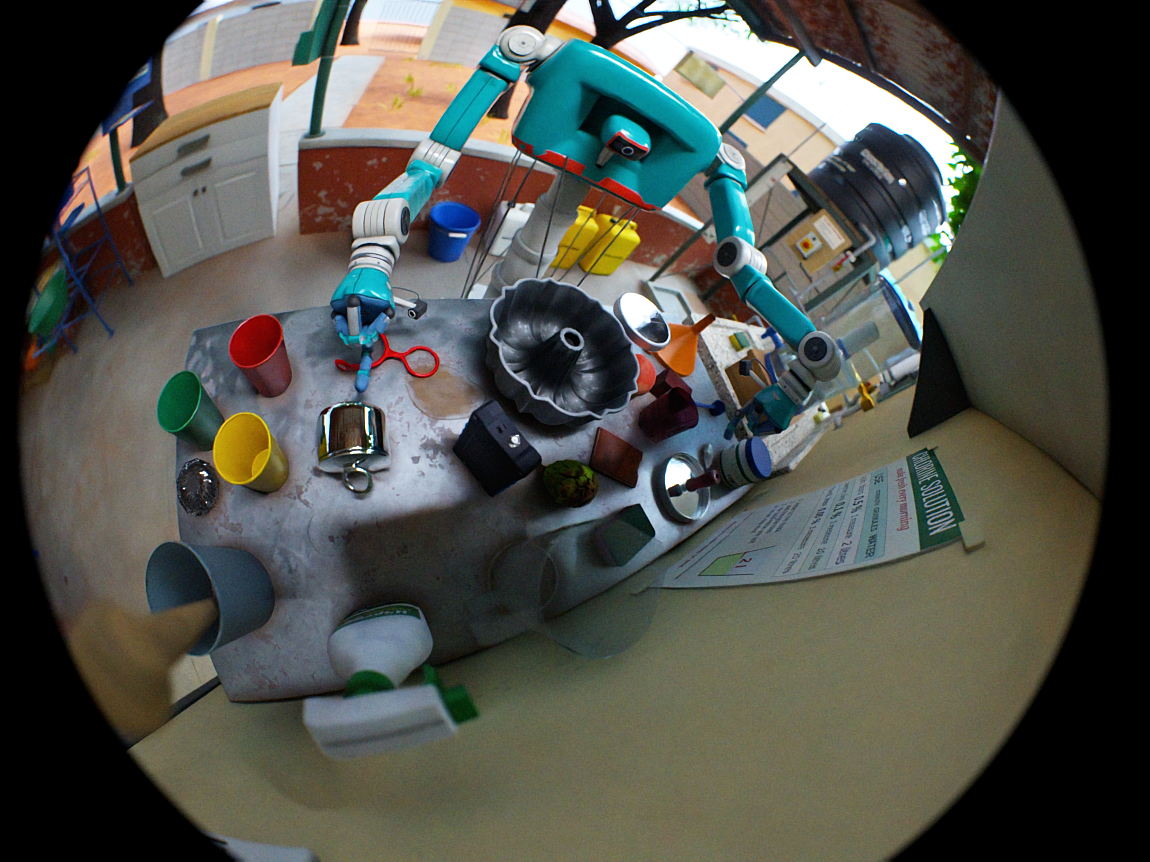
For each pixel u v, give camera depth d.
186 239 0.590
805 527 0.318
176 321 0.649
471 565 0.371
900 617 0.090
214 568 0.133
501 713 0.183
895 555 0.143
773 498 0.550
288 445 0.305
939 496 0.150
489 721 0.173
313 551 0.279
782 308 0.449
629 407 0.618
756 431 0.482
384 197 0.328
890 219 0.896
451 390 0.452
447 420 0.432
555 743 0.135
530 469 0.323
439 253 1.467
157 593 0.080
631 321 0.584
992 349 0.103
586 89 0.384
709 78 0.946
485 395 0.477
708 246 2.561
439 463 0.404
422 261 1.467
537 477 0.466
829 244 1.211
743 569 0.305
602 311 0.549
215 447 0.189
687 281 2.962
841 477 0.418
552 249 0.850
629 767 0.098
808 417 1.173
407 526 0.351
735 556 0.357
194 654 0.078
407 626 0.213
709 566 0.367
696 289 2.996
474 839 0.051
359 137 0.844
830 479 0.447
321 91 0.541
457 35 3.267
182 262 0.653
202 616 0.067
